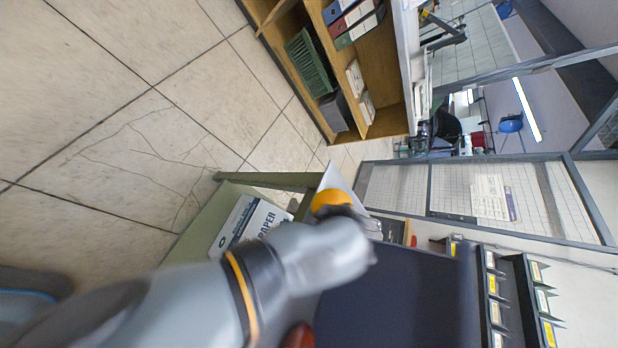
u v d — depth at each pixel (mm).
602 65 1547
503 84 4088
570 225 1199
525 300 1039
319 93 1413
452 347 196
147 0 707
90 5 589
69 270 572
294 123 1464
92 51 598
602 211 1149
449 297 221
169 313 63
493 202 1405
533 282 1034
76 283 584
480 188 1523
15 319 381
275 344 245
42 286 467
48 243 538
